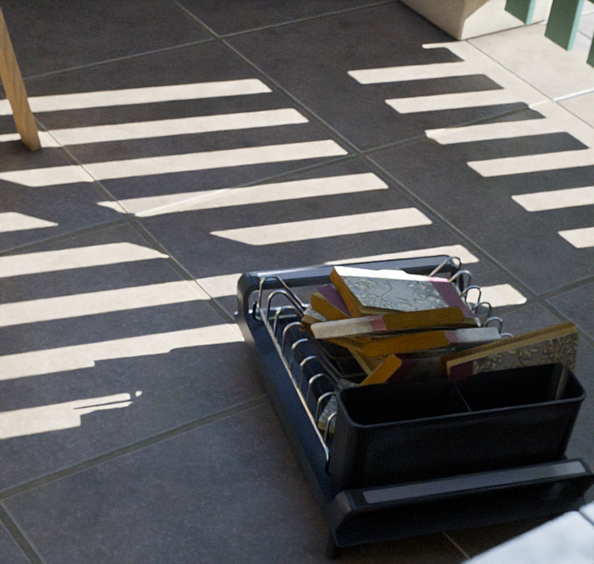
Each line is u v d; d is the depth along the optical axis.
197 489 1.891
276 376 1.993
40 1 2.903
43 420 1.960
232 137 2.583
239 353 2.117
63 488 1.865
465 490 1.776
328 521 1.788
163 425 1.979
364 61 2.862
